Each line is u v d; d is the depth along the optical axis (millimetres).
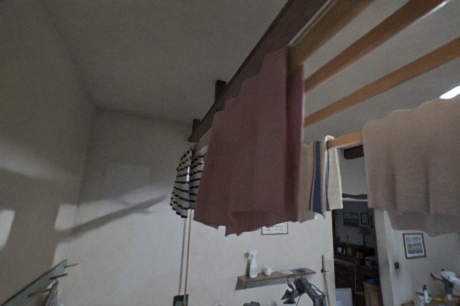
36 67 909
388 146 548
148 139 1965
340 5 233
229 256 2075
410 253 3138
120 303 1670
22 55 817
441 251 3444
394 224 539
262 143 307
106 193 1759
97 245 1674
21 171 887
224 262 2045
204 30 985
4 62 734
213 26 961
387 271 2943
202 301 1906
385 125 562
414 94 1493
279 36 756
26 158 909
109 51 1141
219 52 1128
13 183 848
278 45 799
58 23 978
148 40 1055
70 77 1247
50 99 1047
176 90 1525
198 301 1893
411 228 525
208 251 2004
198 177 890
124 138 1885
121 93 1584
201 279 1936
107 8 889
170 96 1614
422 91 1453
